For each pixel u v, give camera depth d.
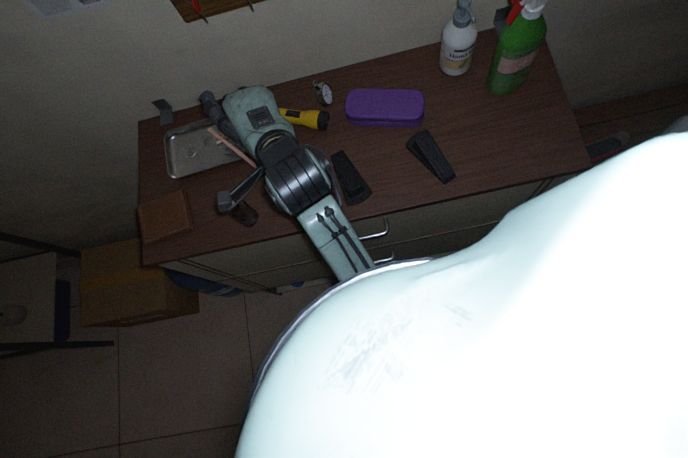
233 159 0.878
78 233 1.577
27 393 1.815
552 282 0.079
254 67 0.869
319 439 0.093
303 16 0.761
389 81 0.867
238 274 1.117
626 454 0.066
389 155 0.825
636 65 1.130
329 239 0.535
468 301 0.099
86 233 1.592
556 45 0.979
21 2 0.641
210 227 0.850
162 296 1.539
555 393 0.070
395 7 0.779
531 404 0.071
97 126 0.965
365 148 0.837
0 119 0.886
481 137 0.803
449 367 0.084
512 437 0.070
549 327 0.074
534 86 0.811
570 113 0.785
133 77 0.833
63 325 1.824
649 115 1.226
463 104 0.826
